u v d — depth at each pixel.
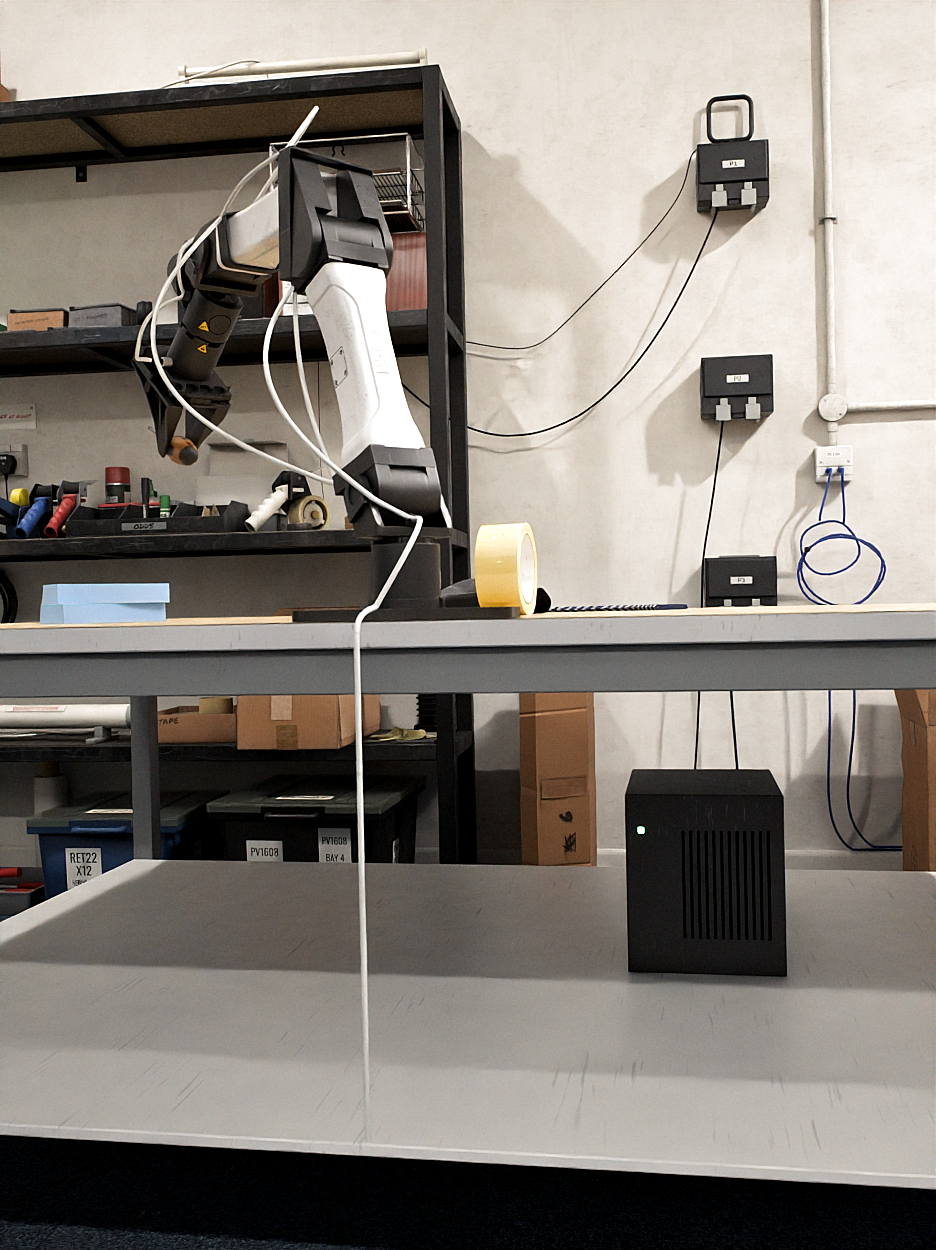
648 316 3.076
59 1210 1.472
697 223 3.055
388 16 3.161
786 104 3.020
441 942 1.776
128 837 2.817
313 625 1.061
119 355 3.139
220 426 3.241
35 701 3.327
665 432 3.074
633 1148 1.091
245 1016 1.470
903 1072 1.253
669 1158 1.070
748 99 3.007
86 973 1.661
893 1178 1.032
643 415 3.081
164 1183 1.536
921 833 2.670
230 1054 1.345
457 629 1.039
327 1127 1.150
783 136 3.023
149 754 2.420
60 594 1.532
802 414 3.025
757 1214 1.427
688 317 3.062
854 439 3.008
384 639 1.050
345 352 1.126
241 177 3.224
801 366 3.024
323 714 2.730
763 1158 1.066
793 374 3.027
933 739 2.599
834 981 1.556
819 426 3.019
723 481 3.055
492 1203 1.466
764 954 1.583
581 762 2.842
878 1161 1.056
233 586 3.242
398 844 2.905
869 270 2.997
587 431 3.102
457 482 3.091
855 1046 1.328
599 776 3.109
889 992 1.508
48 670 1.115
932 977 1.564
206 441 3.247
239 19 3.219
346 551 3.136
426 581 1.069
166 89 2.876
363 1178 1.538
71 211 3.293
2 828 3.346
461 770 3.099
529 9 3.109
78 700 3.309
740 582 2.954
